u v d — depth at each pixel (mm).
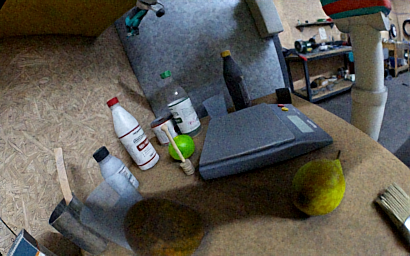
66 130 213
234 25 469
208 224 150
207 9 438
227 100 624
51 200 127
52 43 159
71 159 210
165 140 416
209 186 211
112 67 423
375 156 101
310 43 1404
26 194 77
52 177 148
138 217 85
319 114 247
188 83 592
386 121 793
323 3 166
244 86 398
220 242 123
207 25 473
